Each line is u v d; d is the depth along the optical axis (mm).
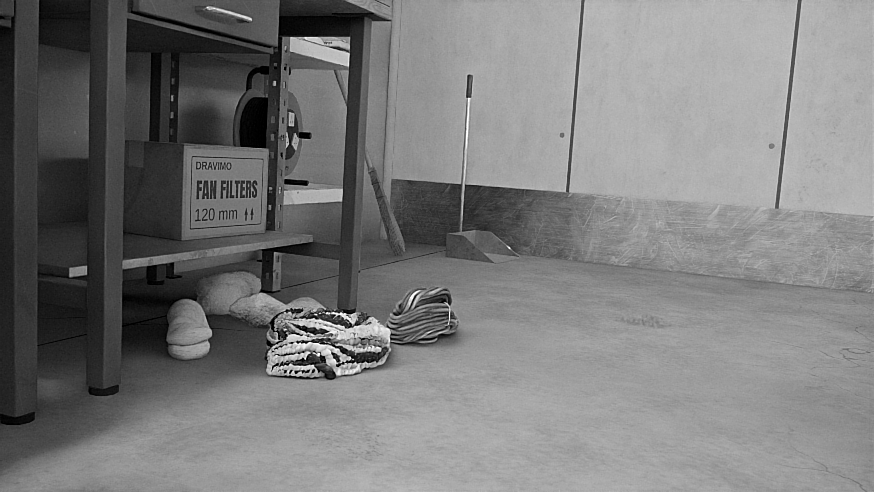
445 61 3722
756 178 3258
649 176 3419
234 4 1497
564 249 3584
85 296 1313
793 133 3191
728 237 3316
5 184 1124
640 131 3416
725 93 3274
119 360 1341
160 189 1840
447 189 3771
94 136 1275
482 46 3648
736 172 3285
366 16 2004
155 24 1337
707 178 3330
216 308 1966
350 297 2095
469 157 3719
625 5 3393
